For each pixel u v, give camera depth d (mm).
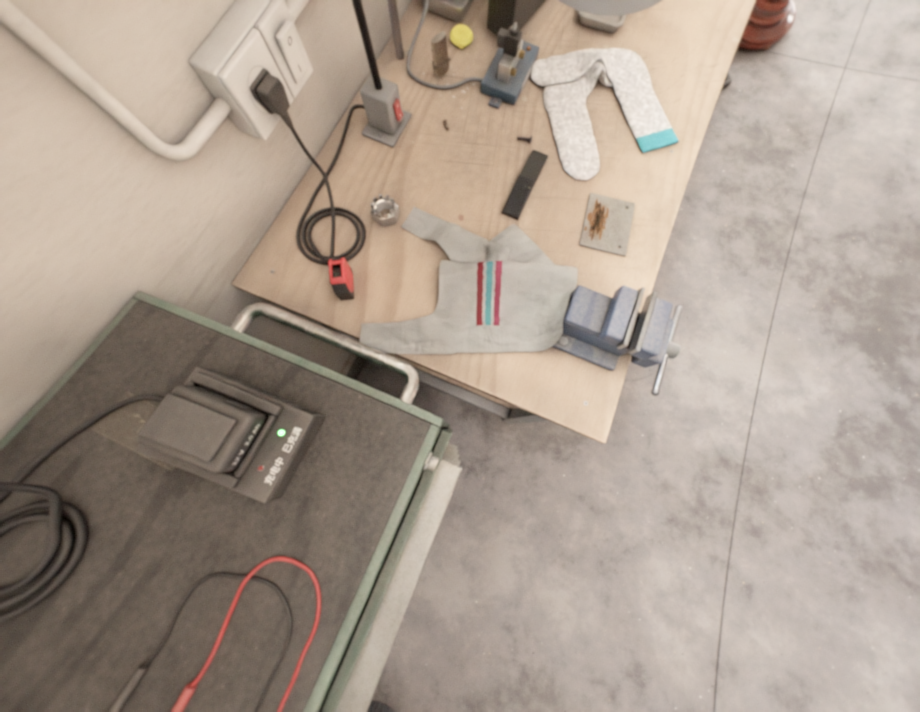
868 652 1247
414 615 1198
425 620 1196
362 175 655
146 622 366
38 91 335
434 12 761
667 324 493
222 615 368
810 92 1873
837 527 1336
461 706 1146
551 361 576
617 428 1390
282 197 624
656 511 1317
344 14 611
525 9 722
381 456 412
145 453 358
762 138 1796
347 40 637
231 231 553
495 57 714
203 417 340
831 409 1450
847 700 1212
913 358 1520
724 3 798
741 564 1287
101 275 421
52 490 374
